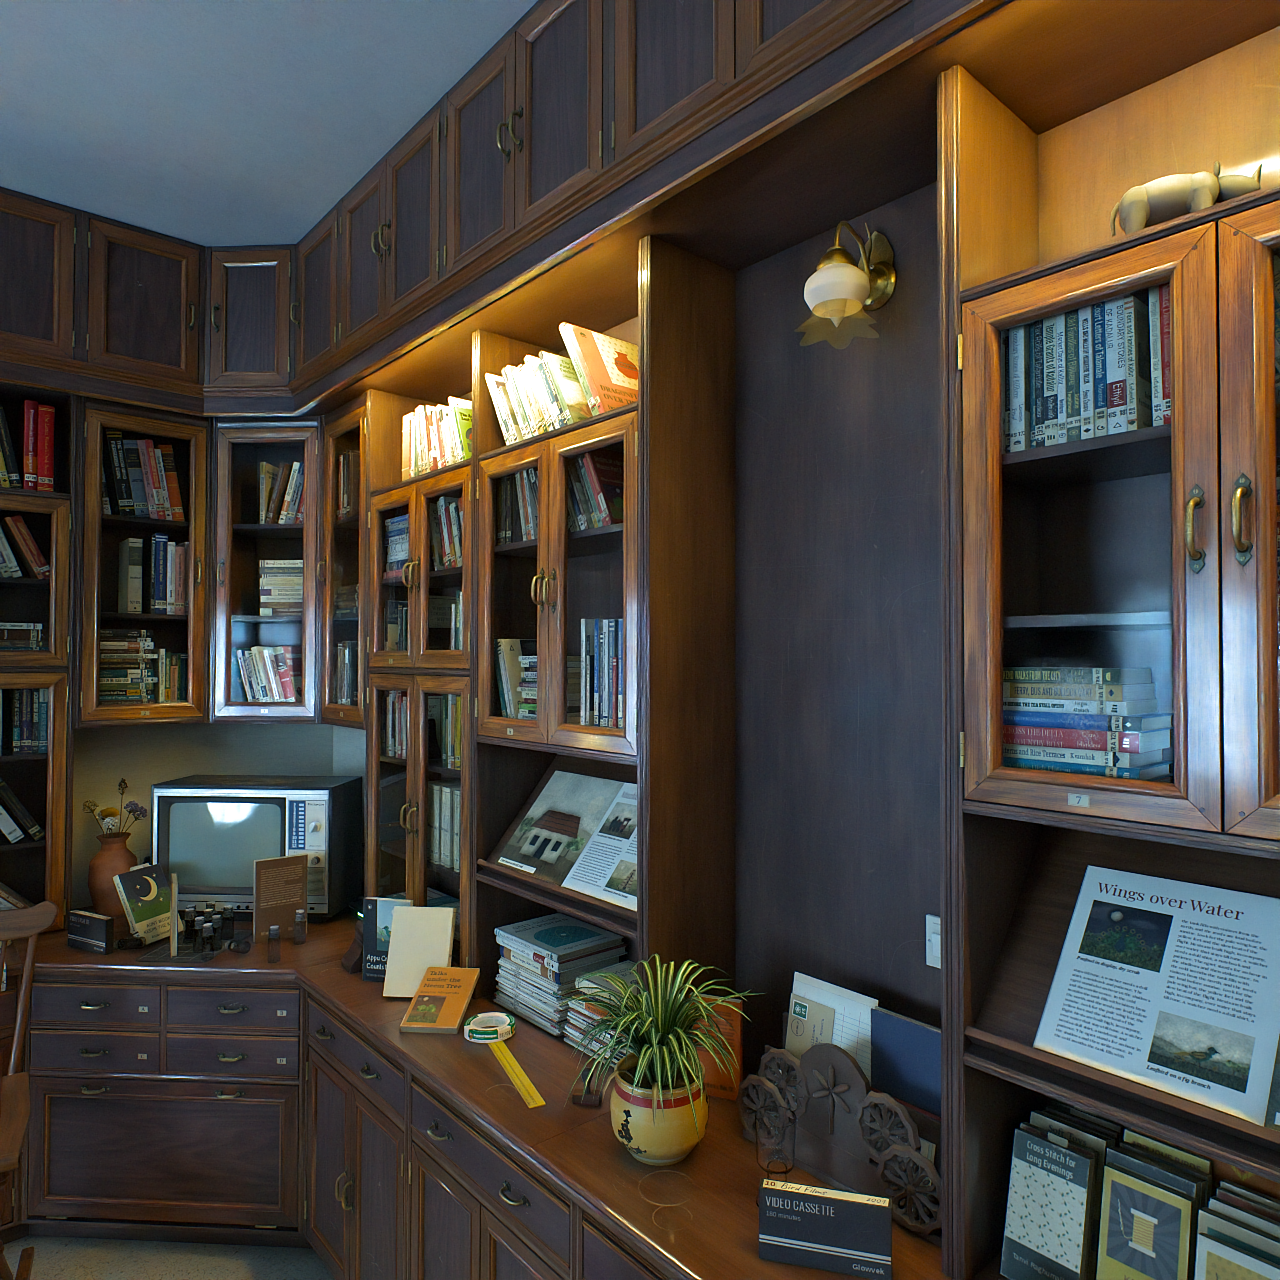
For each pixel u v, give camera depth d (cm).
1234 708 97.7
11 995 248.1
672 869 176.2
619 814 202.6
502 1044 195.0
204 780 296.5
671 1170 147.7
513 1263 164.8
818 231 172.9
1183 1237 109.5
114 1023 248.0
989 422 119.8
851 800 166.3
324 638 301.2
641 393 175.5
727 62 142.3
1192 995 109.3
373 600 271.3
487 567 220.0
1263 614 95.6
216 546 307.1
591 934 214.9
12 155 243.3
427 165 223.8
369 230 250.5
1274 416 95.9
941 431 125.1
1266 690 95.4
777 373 181.7
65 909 276.6
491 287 196.8
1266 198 96.1
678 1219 134.8
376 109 222.5
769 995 181.0
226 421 307.5
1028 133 138.7
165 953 254.5
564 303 208.3
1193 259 101.4
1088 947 120.7
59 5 187.2
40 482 275.5
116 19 191.3
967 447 122.3
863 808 164.3
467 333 227.7
